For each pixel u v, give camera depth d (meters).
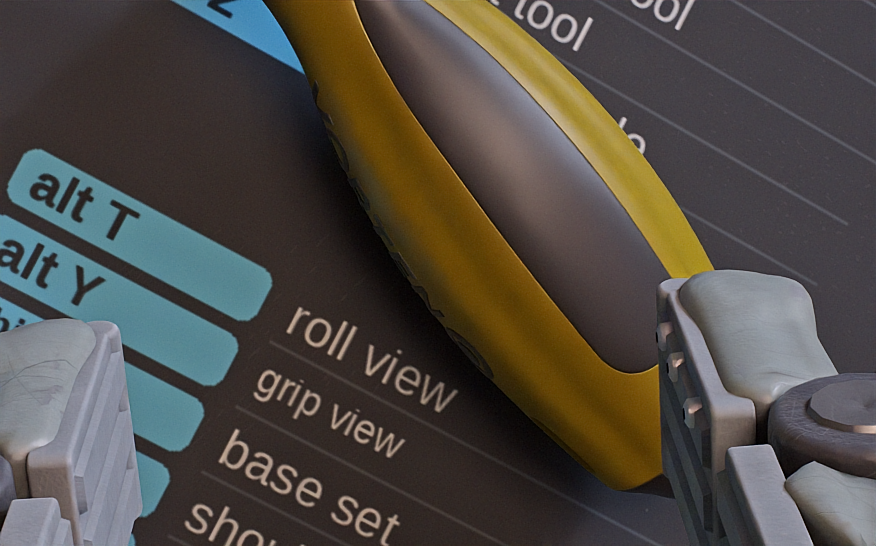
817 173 0.353
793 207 0.353
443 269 0.310
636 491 0.323
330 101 0.311
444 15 0.307
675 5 0.347
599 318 0.307
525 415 0.343
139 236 0.329
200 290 0.331
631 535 0.348
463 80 0.304
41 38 0.325
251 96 0.333
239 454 0.333
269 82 0.333
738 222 0.351
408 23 0.305
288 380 0.335
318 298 0.336
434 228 0.308
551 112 0.306
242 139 0.332
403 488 0.339
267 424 0.334
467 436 0.341
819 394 0.181
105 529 0.193
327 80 0.310
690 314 0.201
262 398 0.334
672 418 0.203
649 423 0.313
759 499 0.169
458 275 0.309
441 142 0.303
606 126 0.314
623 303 0.307
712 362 0.191
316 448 0.336
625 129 0.346
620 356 0.308
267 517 0.334
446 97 0.304
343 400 0.337
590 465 0.322
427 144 0.304
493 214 0.304
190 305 0.331
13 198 0.325
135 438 0.330
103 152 0.328
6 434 0.186
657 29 0.347
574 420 0.316
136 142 0.329
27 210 0.325
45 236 0.326
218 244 0.332
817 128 0.353
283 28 0.314
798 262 0.353
